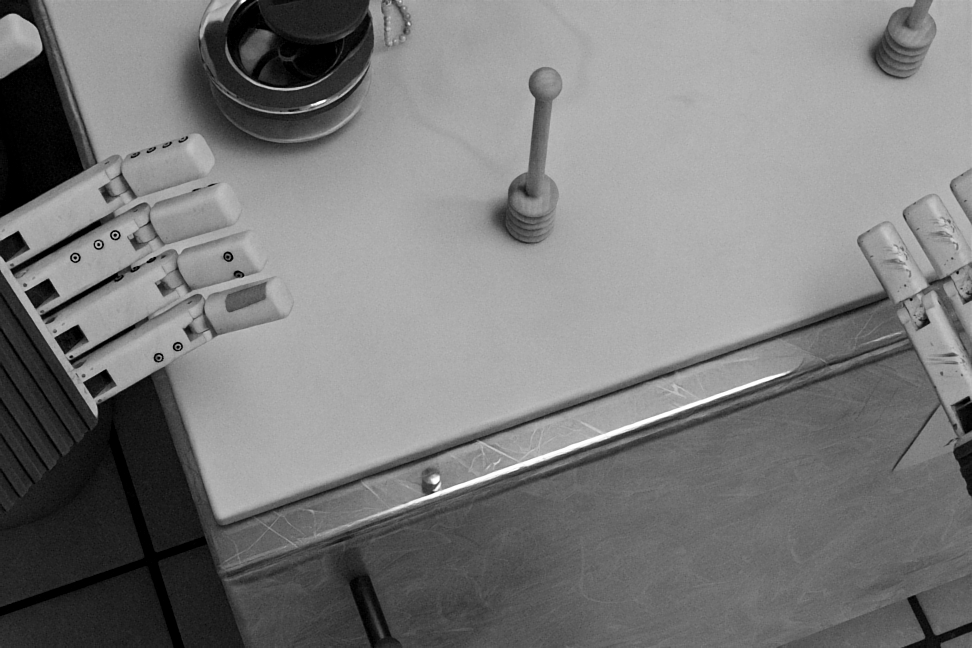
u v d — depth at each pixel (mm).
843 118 765
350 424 702
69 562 1583
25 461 601
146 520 1602
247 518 698
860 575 1162
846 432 834
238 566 690
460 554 779
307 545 695
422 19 780
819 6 788
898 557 1155
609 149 756
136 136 753
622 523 832
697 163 754
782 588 1106
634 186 749
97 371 631
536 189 707
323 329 718
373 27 729
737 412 743
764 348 733
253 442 698
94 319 624
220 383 708
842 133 762
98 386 636
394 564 757
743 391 726
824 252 738
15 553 1585
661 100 766
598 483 760
